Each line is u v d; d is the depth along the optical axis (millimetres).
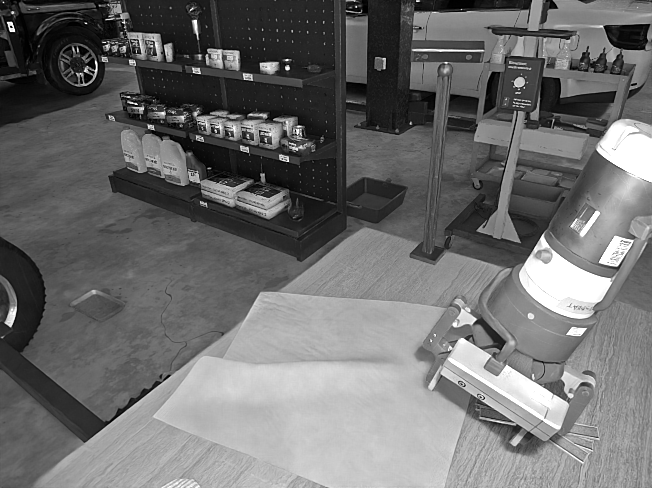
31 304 1918
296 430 647
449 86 850
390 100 4447
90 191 3469
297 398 693
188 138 3344
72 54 5995
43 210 3207
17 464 1532
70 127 4951
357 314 861
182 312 2214
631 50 4025
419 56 823
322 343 797
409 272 977
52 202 3317
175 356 1961
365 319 849
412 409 673
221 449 624
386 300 897
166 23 2981
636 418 650
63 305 2277
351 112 5188
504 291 391
